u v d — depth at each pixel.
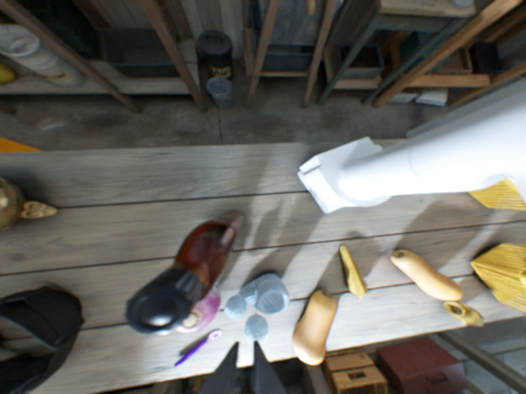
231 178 0.284
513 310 0.323
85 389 0.240
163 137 1.091
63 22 0.708
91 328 0.249
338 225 0.298
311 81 0.941
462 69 1.088
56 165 0.257
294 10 0.607
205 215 0.275
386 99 1.177
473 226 0.330
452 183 0.113
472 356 0.796
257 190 0.287
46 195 0.253
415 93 1.187
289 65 0.862
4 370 0.205
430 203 0.321
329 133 1.216
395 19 0.666
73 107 1.046
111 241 0.258
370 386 0.855
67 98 1.046
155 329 0.065
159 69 0.854
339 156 0.227
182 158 0.278
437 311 0.306
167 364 0.254
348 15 0.948
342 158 0.227
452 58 1.087
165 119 1.099
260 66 0.811
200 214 0.275
